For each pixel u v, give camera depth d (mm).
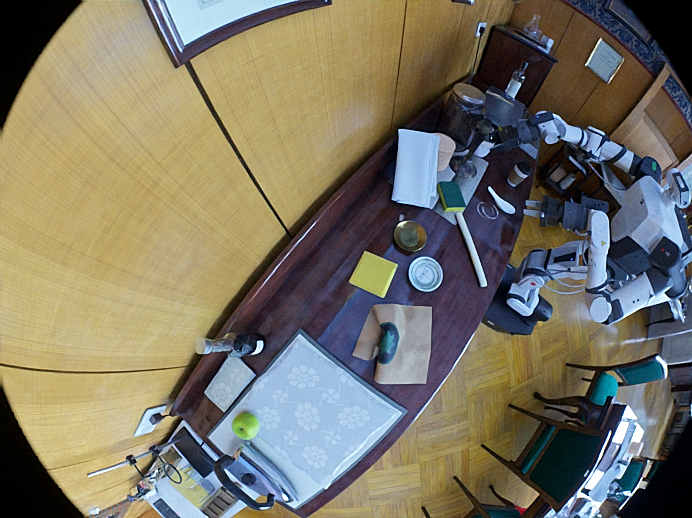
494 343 1324
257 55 183
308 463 411
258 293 499
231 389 473
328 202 554
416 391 489
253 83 212
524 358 1263
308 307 569
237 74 185
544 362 1231
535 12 567
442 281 584
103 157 110
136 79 92
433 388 489
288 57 218
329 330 549
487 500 832
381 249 618
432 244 620
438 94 770
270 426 448
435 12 325
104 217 142
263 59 194
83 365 144
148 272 239
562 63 794
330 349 533
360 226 643
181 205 242
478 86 966
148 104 122
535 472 508
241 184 321
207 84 164
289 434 442
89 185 108
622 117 647
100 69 51
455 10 361
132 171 151
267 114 269
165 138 166
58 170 65
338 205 587
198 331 428
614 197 1004
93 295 155
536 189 1772
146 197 186
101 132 93
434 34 408
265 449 422
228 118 222
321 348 524
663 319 792
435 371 505
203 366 440
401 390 492
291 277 597
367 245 623
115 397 222
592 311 379
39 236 62
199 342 305
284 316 562
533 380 1193
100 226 140
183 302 341
